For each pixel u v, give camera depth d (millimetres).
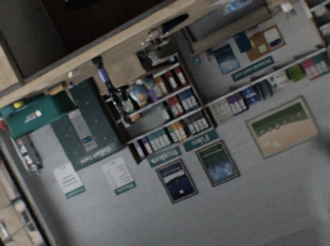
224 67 8046
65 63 2345
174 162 8492
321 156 76
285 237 8165
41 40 2847
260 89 7808
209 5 2339
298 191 8062
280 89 7885
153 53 2617
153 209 8729
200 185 8452
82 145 8354
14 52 2517
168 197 8626
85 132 8305
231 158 8238
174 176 8531
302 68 7755
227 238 8479
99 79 5409
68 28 3016
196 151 8360
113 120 8391
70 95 8273
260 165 8149
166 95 8309
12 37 2566
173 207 8632
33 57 2672
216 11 7942
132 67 5297
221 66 8055
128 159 8700
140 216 8810
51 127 8969
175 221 8663
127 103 8170
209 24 8000
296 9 7643
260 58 7887
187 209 8575
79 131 8333
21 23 2723
